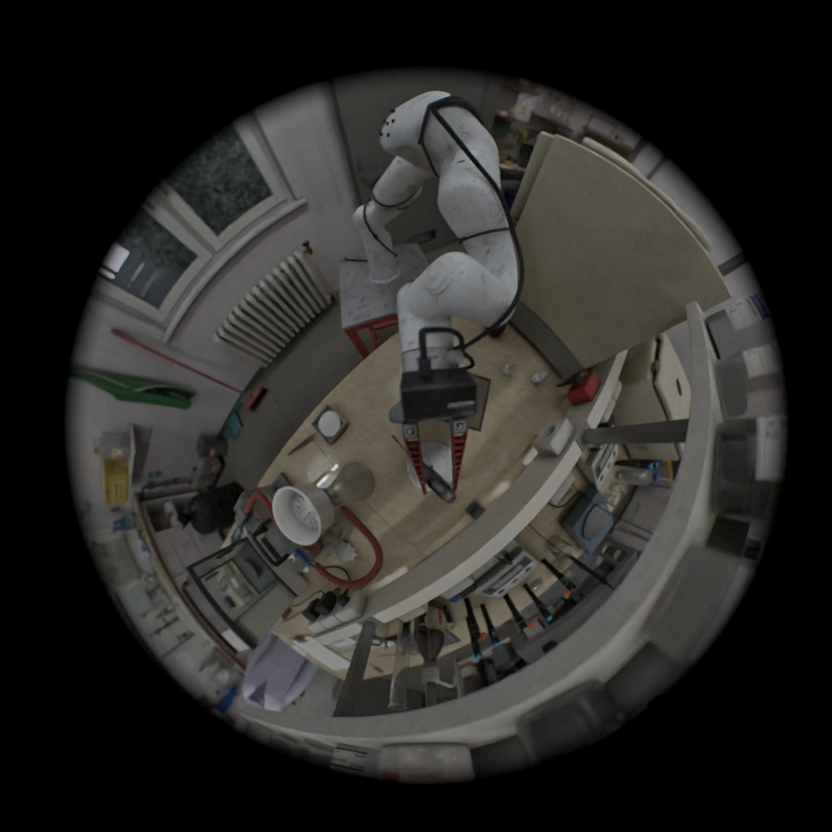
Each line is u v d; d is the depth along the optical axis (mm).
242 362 1044
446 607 401
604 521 386
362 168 384
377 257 440
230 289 560
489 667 867
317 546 277
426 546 452
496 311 185
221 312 610
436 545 452
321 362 1326
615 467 477
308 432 475
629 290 149
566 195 101
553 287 286
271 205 354
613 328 231
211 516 760
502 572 376
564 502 465
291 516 222
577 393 370
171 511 664
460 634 411
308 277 940
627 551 668
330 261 998
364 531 304
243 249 440
